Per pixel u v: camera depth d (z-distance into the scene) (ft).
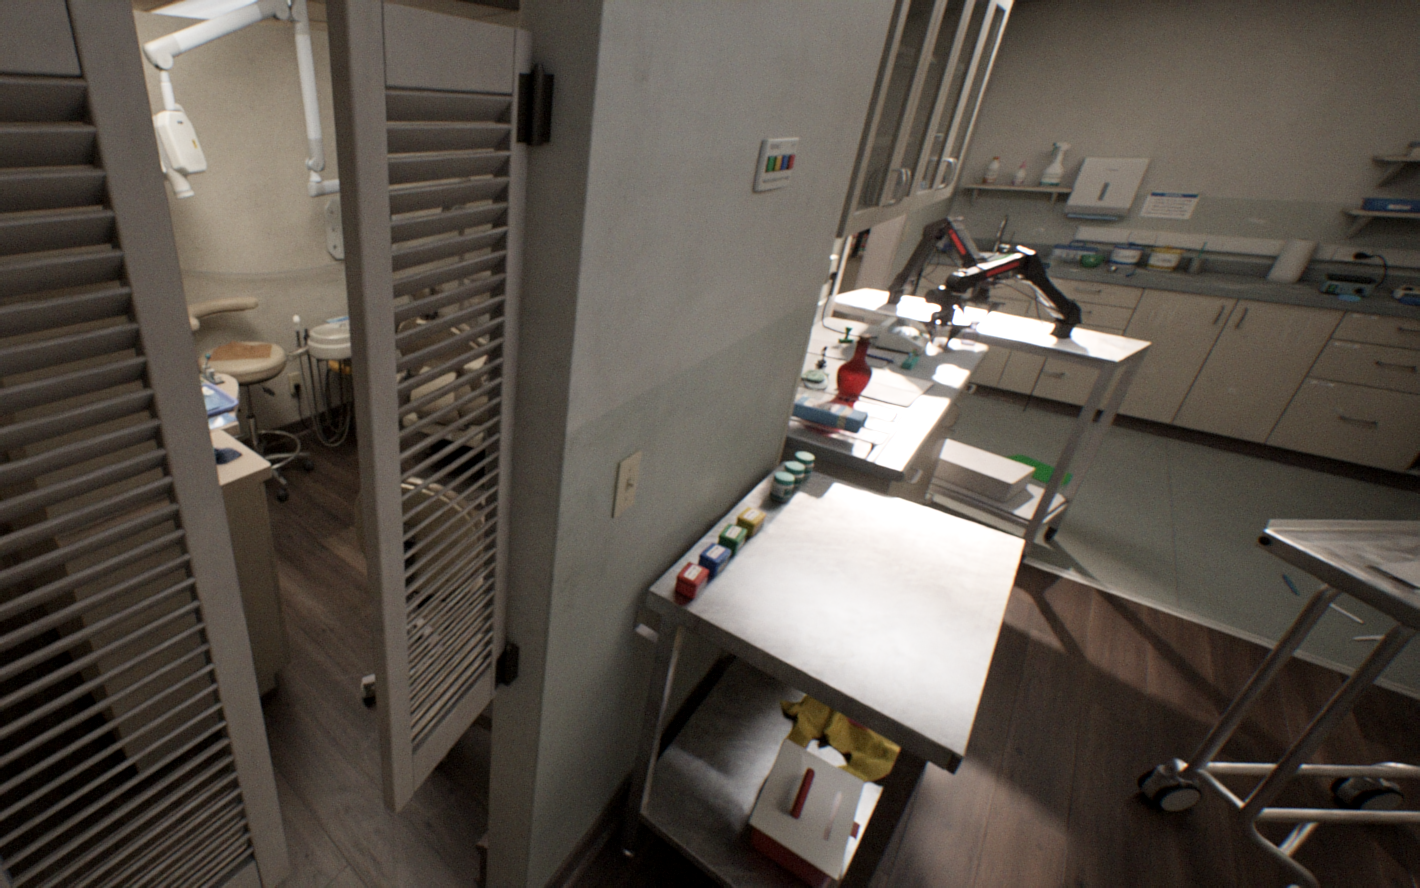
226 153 9.892
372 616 2.613
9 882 1.893
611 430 3.265
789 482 5.032
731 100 3.111
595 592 3.761
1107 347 7.759
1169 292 11.441
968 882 5.052
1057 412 13.174
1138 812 5.553
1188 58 11.648
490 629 3.501
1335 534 4.393
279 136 10.421
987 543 4.582
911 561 4.400
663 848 5.307
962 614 3.921
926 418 6.231
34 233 1.462
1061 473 7.997
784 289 4.556
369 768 5.992
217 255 10.283
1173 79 11.843
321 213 11.416
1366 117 10.518
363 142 1.827
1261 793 4.573
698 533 4.851
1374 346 10.046
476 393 2.701
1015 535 9.289
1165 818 5.503
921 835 5.388
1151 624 7.628
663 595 4.101
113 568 1.862
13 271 1.440
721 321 3.886
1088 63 12.542
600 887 5.039
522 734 3.954
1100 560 8.744
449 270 2.332
